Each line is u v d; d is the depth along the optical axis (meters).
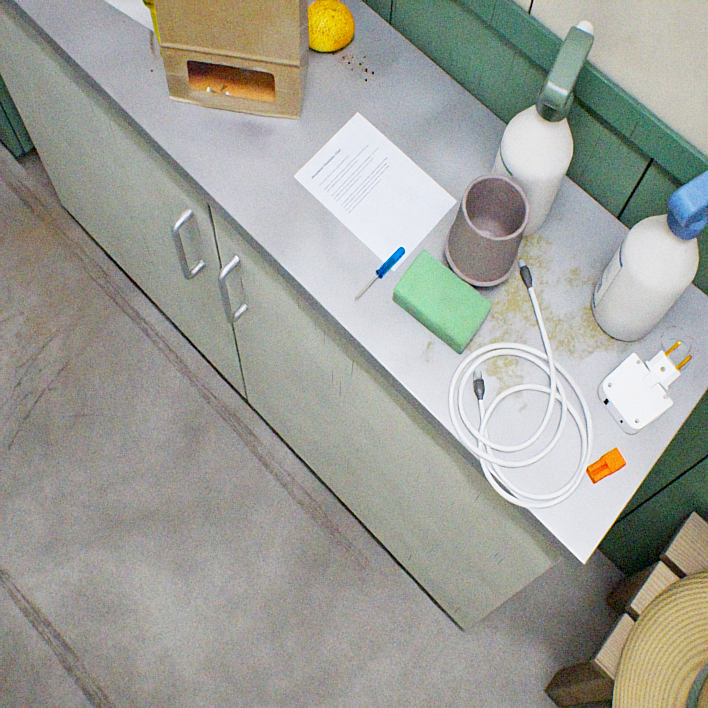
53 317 1.927
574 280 1.033
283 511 1.792
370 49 1.143
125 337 1.916
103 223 1.712
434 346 0.996
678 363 1.000
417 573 1.614
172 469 1.815
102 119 1.242
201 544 1.762
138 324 1.928
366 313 1.007
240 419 1.859
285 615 1.718
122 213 1.531
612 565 1.778
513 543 1.082
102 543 1.755
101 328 1.922
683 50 0.834
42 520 1.767
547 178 0.937
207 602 1.722
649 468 0.953
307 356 1.235
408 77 1.129
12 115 1.862
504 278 1.000
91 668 1.670
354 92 1.118
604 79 0.927
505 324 1.009
